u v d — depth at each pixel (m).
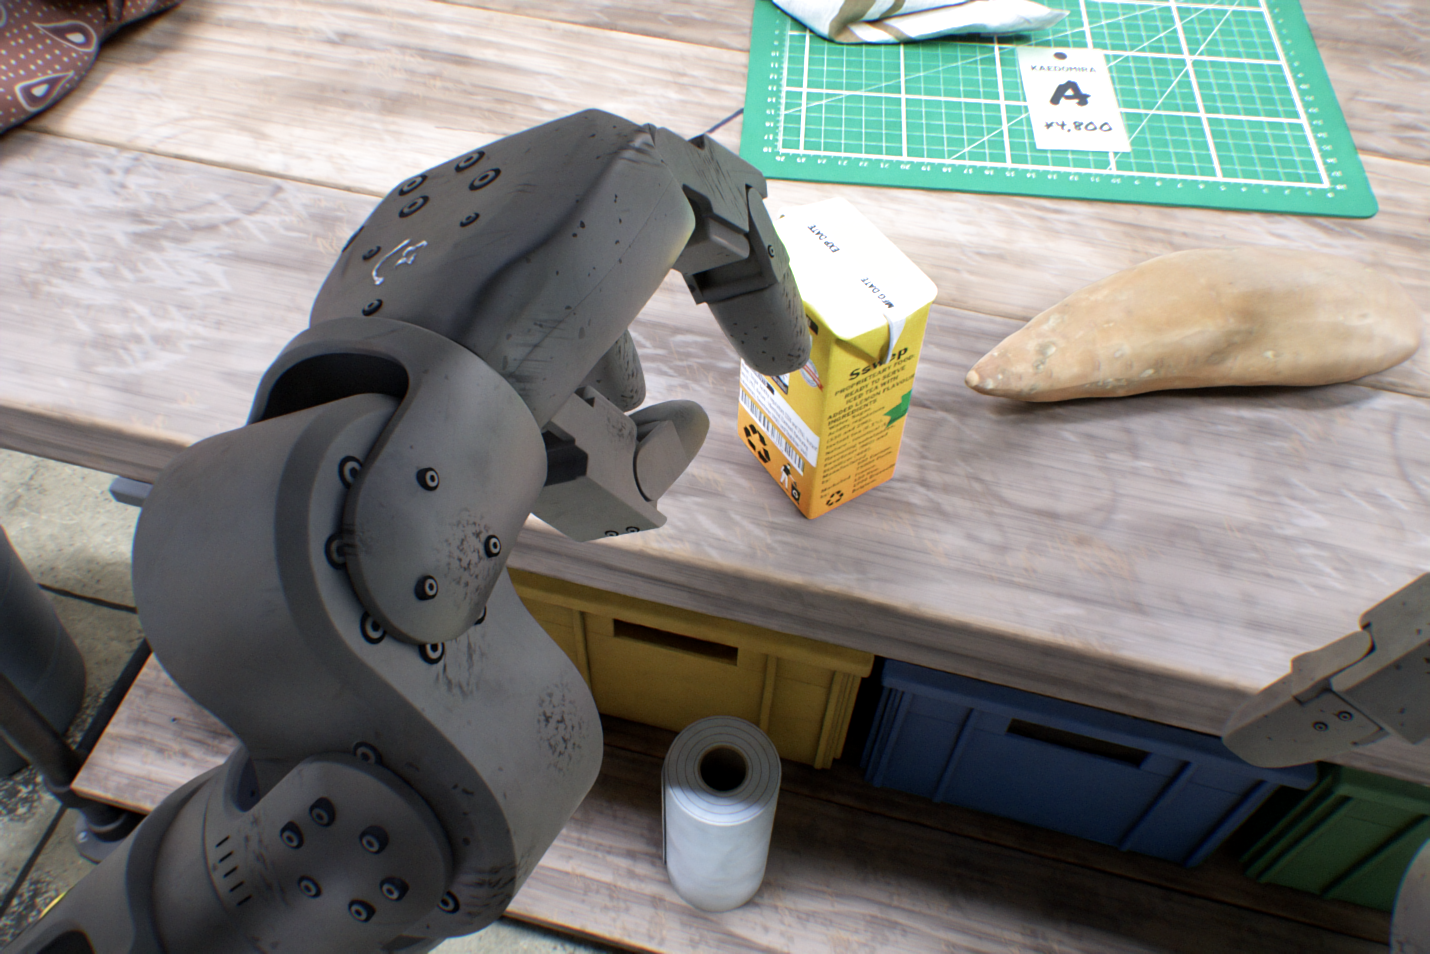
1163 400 0.496
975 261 0.544
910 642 0.451
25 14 0.585
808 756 1.141
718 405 0.491
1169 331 0.462
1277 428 0.487
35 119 0.598
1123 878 1.097
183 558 0.204
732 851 0.953
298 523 0.195
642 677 1.100
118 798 1.131
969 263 0.543
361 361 0.244
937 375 0.503
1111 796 1.034
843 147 0.588
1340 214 0.563
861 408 0.416
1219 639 0.428
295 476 0.198
